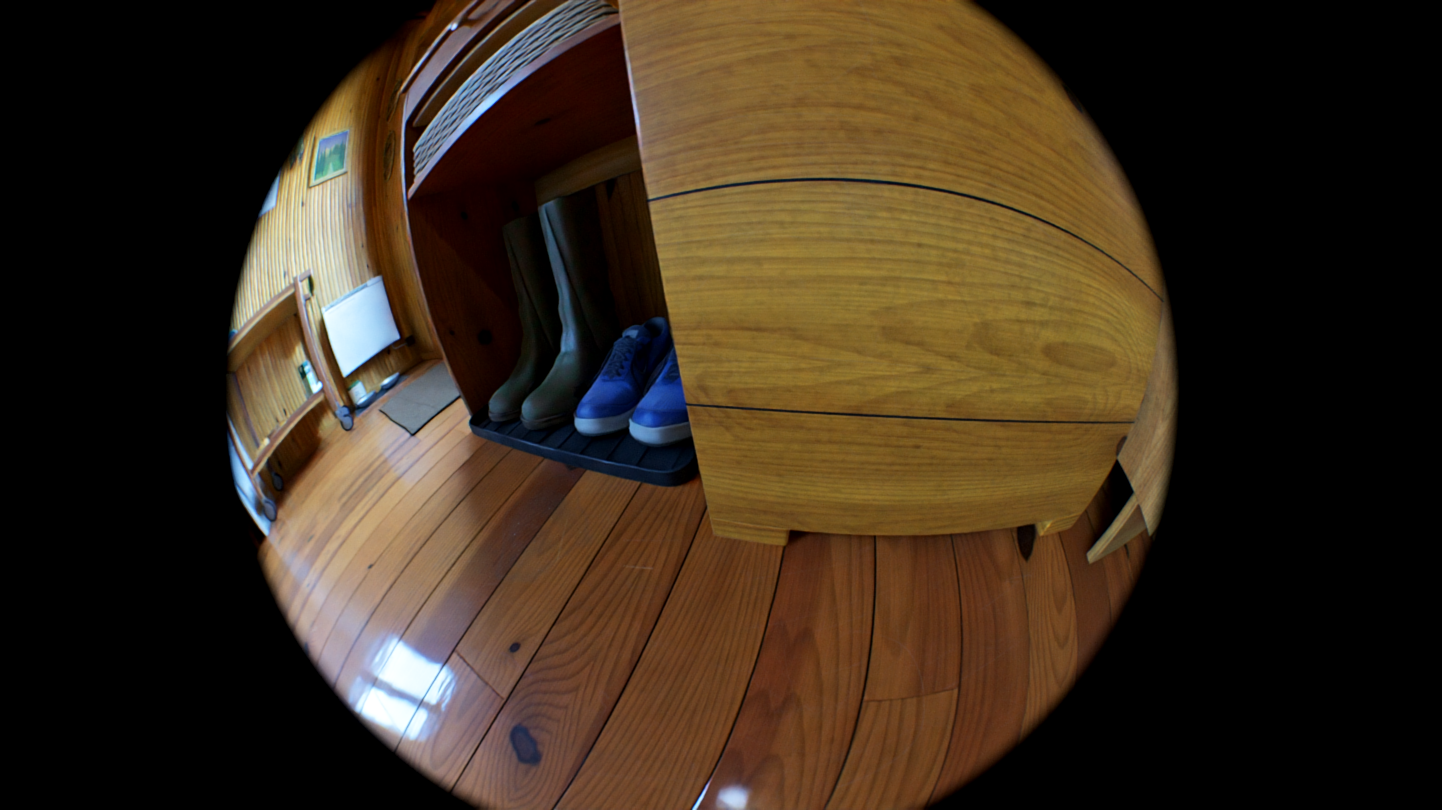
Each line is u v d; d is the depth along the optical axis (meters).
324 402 0.632
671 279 0.149
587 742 0.092
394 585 0.178
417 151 0.219
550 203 0.399
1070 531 0.113
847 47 0.055
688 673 0.152
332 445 0.541
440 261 0.381
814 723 0.100
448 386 0.732
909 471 0.160
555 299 0.566
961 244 0.090
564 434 0.435
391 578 0.185
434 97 0.161
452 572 0.221
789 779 0.060
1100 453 0.077
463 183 0.353
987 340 0.105
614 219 0.580
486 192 0.433
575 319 0.495
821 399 0.157
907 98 0.062
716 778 0.069
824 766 0.063
